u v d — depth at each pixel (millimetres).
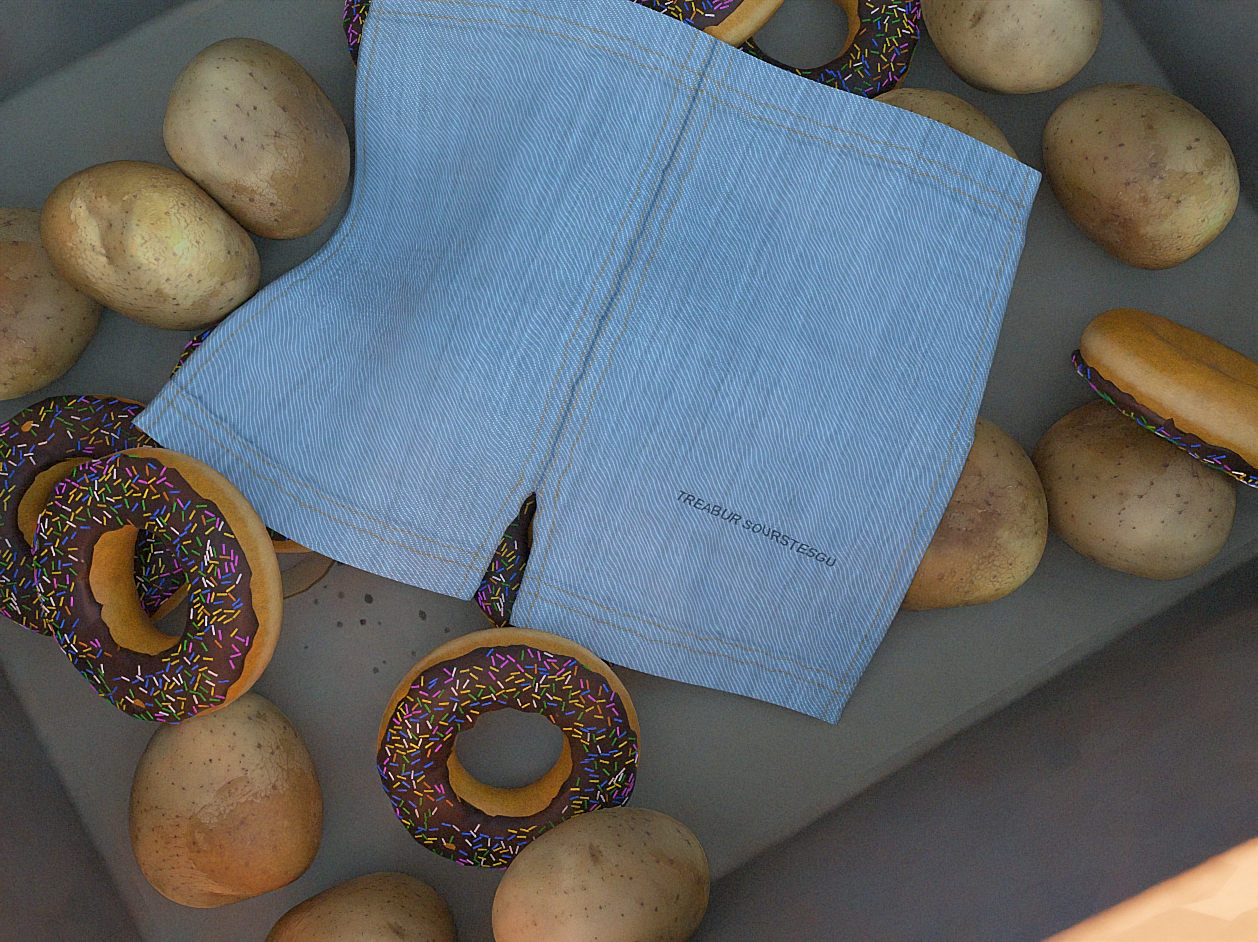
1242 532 469
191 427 414
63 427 441
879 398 423
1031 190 426
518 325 402
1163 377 388
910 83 488
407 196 461
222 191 420
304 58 490
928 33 490
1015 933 277
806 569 434
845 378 423
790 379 417
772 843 454
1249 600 417
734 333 414
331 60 490
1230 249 481
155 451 392
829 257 427
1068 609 466
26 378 437
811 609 438
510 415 400
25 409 446
